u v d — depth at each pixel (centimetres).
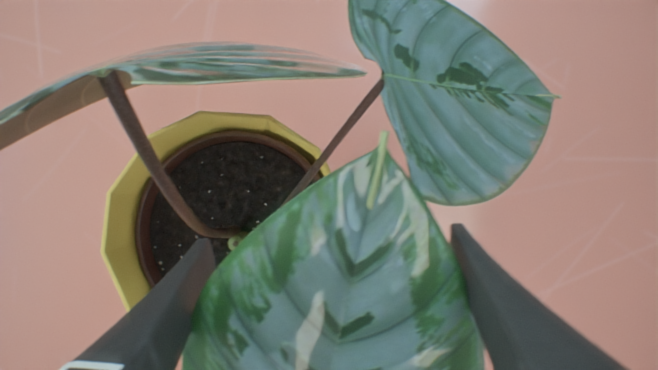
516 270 39.4
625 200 39.3
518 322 8.8
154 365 9.7
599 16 39.8
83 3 41.1
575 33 39.8
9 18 41.2
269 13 40.6
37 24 41.1
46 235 40.5
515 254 39.4
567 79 39.7
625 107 39.5
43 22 41.1
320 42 40.4
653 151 39.4
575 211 39.4
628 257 39.1
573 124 39.6
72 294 40.3
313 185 11.2
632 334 38.9
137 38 40.8
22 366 40.2
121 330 9.8
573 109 39.6
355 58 40.3
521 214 39.5
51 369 40.1
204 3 40.8
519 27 40.0
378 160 11.4
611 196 39.3
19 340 40.3
